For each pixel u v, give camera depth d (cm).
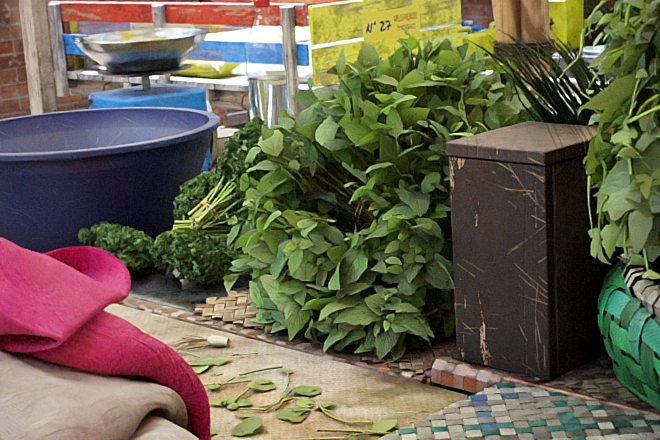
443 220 134.5
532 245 116.9
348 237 134.5
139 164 179.3
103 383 90.5
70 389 83.3
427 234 133.0
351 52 466.5
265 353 138.5
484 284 121.6
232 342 142.7
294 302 138.0
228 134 273.7
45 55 242.7
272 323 146.9
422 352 134.6
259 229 140.7
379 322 132.3
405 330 131.4
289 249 133.5
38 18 240.8
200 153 189.6
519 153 115.6
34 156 174.4
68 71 554.5
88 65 556.0
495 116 137.0
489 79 140.1
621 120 99.2
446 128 137.0
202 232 165.6
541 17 244.9
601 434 107.2
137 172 179.9
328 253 133.2
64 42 548.9
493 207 119.0
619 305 111.3
